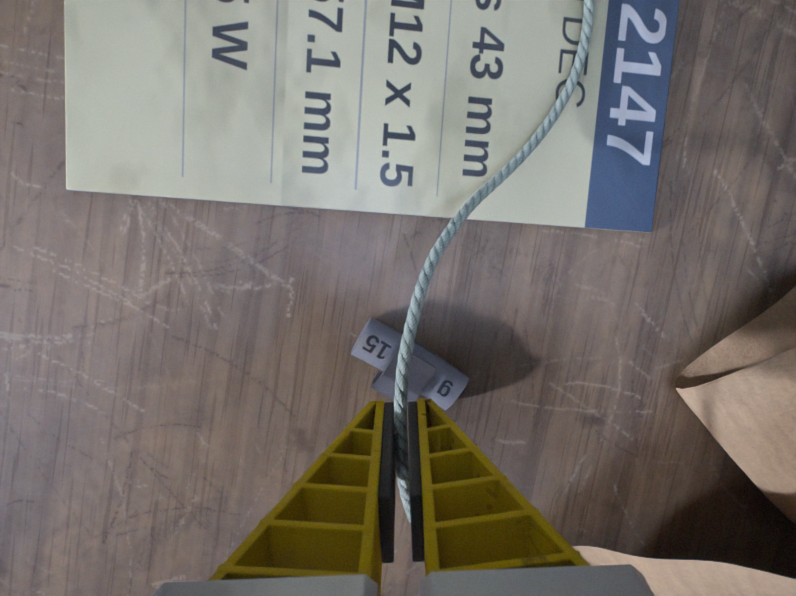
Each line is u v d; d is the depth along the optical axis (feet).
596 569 0.208
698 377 0.503
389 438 0.329
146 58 0.413
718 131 0.483
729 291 0.505
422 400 0.373
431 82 0.441
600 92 0.458
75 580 0.467
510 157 0.456
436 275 0.470
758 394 0.439
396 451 0.355
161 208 0.436
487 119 0.450
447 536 0.248
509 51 0.445
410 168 0.448
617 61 0.457
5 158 0.418
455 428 0.333
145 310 0.445
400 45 0.434
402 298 0.469
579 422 0.504
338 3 0.425
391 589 0.503
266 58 0.424
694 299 0.502
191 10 0.413
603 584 0.201
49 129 0.419
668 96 0.474
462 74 0.443
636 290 0.494
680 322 0.503
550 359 0.493
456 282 0.473
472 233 0.469
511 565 0.222
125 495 0.463
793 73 0.485
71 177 0.418
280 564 0.258
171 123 0.421
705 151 0.484
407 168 0.447
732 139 0.486
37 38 0.410
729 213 0.495
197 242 0.443
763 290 0.509
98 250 0.435
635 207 0.475
